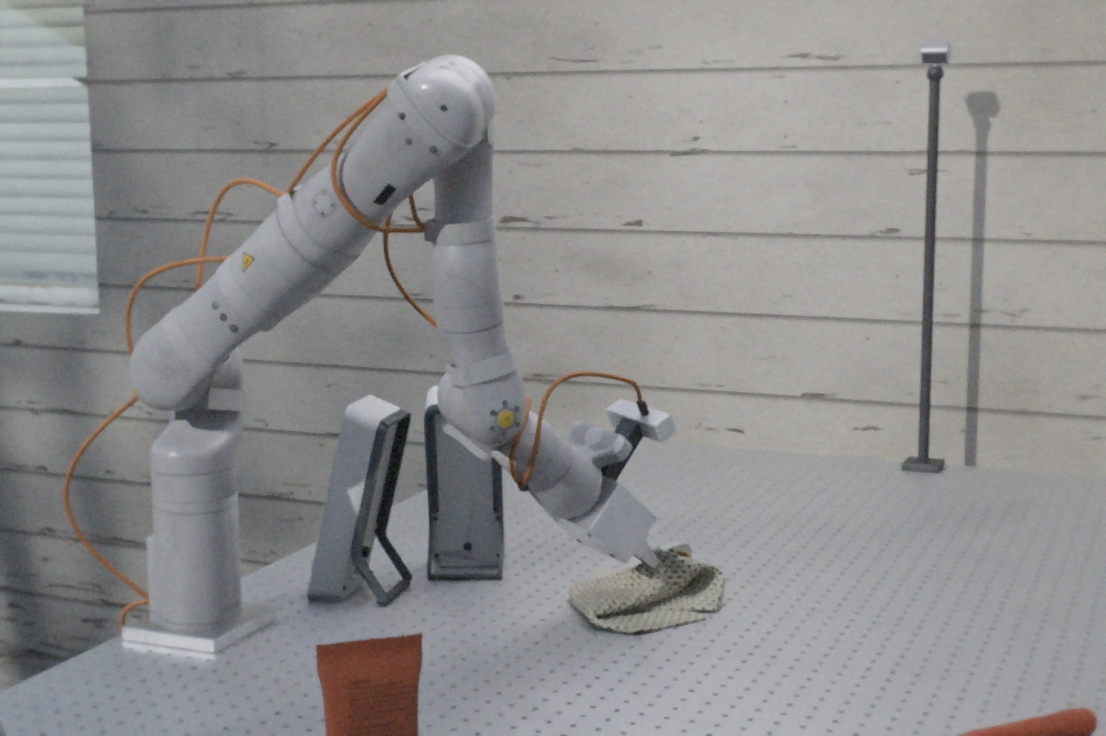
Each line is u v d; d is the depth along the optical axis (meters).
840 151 2.639
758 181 2.704
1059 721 1.421
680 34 2.721
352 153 1.520
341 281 3.071
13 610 3.548
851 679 1.595
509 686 1.582
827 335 2.694
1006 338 2.574
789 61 2.651
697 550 2.070
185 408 1.685
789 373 2.732
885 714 1.501
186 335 1.636
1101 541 2.100
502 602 1.855
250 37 3.074
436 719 1.496
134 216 3.250
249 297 1.599
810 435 2.733
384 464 1.881
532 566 2.002
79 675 1.621
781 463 2.582
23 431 3.458
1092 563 1.998
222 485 1.706
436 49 2.915
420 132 1.483
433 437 1.927
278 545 3.225
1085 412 2.541
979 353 2.595
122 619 1.785
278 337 3.150
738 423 2.783
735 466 2.562
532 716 1.502
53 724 1.491
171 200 3.207
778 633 1.737
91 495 3.406
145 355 1.662
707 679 1.597
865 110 2.612
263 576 1.967
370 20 2.961
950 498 2.340
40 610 3.515
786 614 1.803
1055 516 2.231
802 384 2.725
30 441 3.454
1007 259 2.555
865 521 2.211
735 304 2.753
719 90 2.708
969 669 1.621
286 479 3.193
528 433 1.676
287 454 3.183
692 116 2.734
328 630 1.758
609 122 2.798
